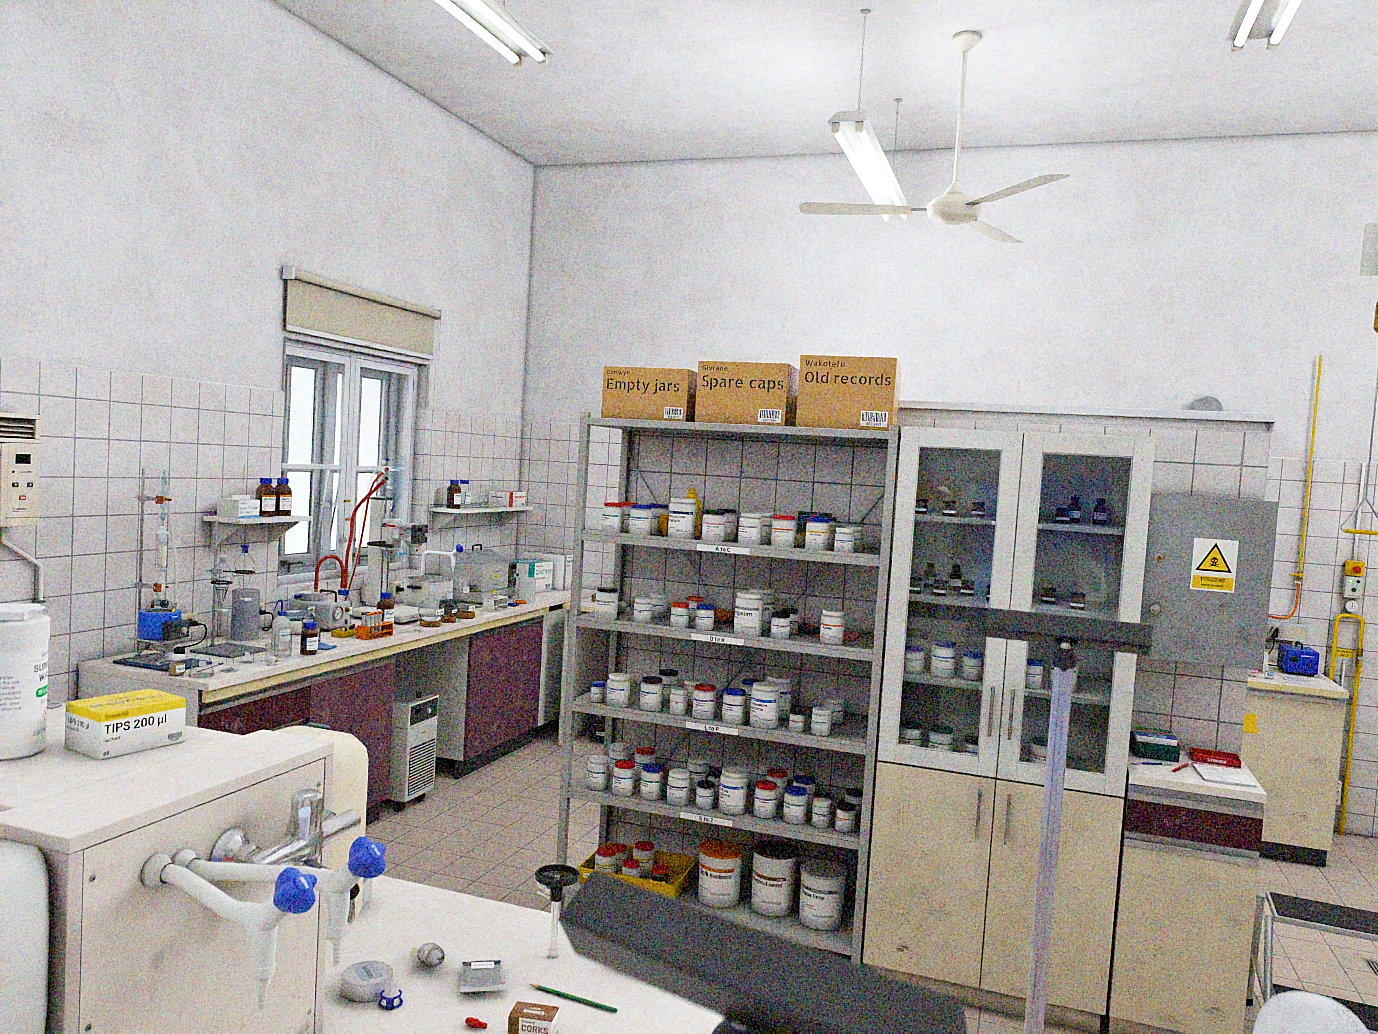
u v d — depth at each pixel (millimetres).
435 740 5239
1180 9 4224
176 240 4265
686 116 5891
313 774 1514
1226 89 5027
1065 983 3373
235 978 1392
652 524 4057
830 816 3721
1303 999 739
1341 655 5596
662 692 3913
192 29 4260
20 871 1098
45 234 3712
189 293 4350
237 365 4638
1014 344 6104
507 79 5478
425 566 6185
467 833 4840
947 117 5651
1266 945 3343
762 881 3828
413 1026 1608
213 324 4487
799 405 3658
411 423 6053
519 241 6974
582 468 3880
